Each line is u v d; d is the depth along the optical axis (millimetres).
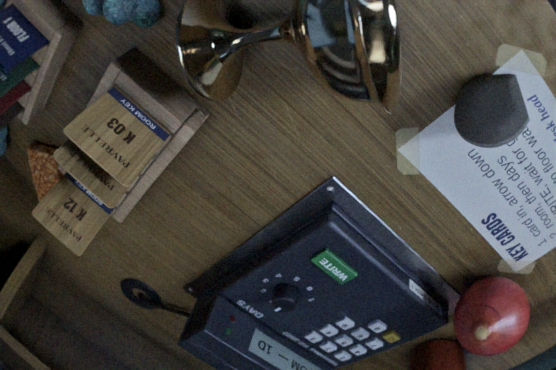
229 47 221
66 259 468
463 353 399
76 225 300
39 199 386
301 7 169
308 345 406
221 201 350
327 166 308
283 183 325
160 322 499
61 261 475
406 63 249
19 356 355
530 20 209
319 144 298
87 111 236
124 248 421
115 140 241
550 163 263
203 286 423
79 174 239
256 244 368
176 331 503
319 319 375
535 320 366
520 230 303
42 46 246
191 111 285
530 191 280
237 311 385
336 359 414
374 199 317
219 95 236
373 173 303
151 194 363
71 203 306
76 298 526
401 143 284
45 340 549
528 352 402
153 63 284
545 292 340
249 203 345
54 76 294
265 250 363
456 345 399
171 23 262
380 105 183
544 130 249
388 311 350
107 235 415
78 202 312
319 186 318
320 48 170
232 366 383
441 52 239
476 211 302
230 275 391
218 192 344
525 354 405
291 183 324
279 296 342
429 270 346
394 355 439
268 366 372
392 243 335
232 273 390
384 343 381
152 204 370
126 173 235
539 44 216
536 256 315
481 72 240
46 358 530
